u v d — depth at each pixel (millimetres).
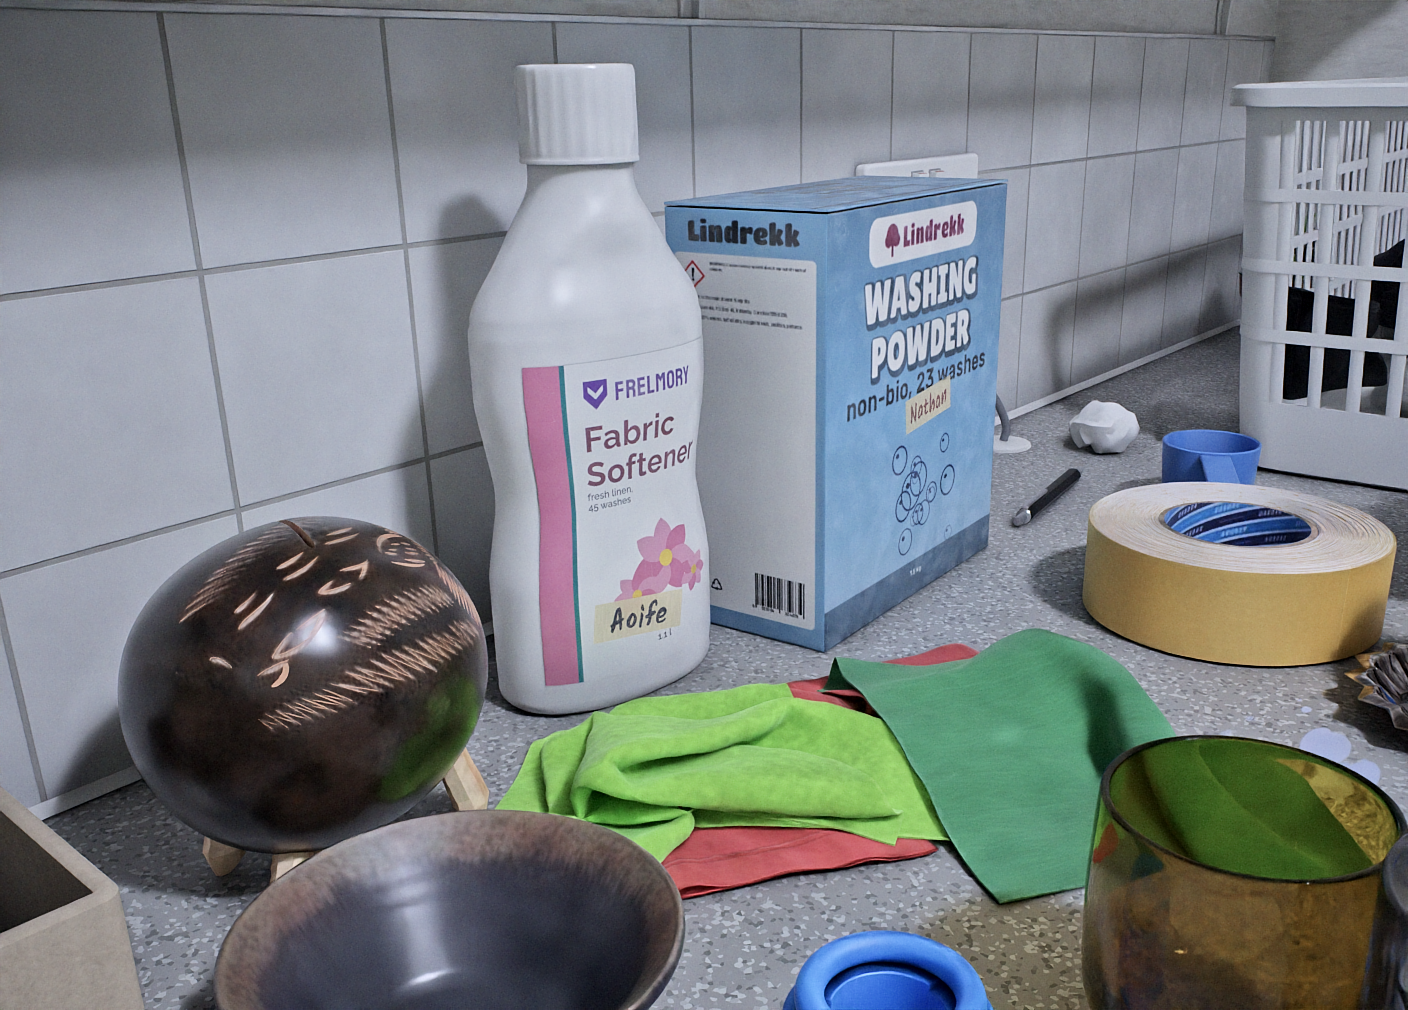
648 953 357
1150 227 1230
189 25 498
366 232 577
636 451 568
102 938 243
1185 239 1302
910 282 652
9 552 488
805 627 654
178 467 532
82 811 522
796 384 614
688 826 476
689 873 463
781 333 610
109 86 480
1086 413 981
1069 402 1138
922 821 494
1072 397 1155
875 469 659
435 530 642
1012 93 982
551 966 391
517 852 406
